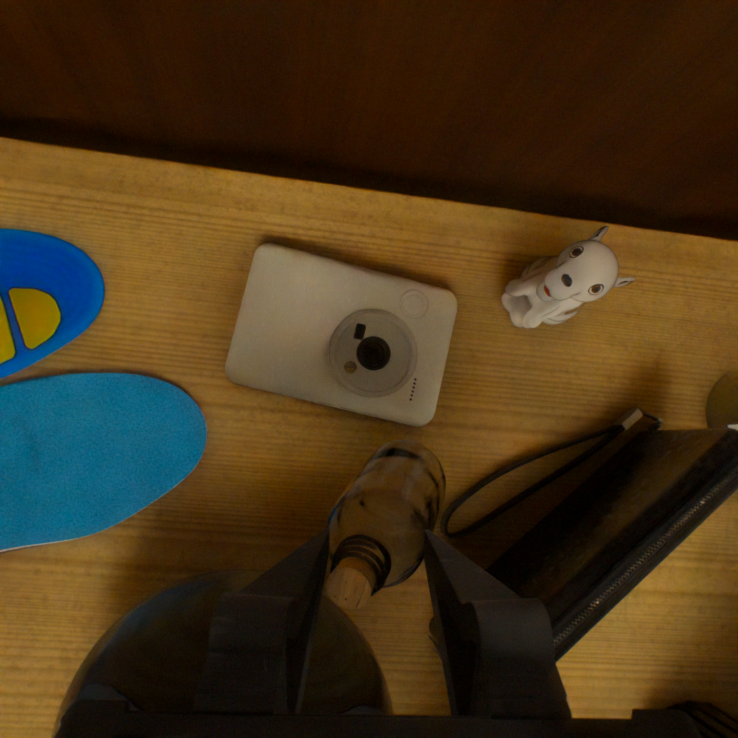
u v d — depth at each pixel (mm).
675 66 345
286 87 398
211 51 368
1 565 365
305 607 203
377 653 389
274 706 158
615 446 425
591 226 439
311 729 152
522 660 171
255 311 367
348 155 482
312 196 414
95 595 370
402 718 155
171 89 412
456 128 430
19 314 373
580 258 344
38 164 392
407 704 389
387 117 423
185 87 408
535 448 417
